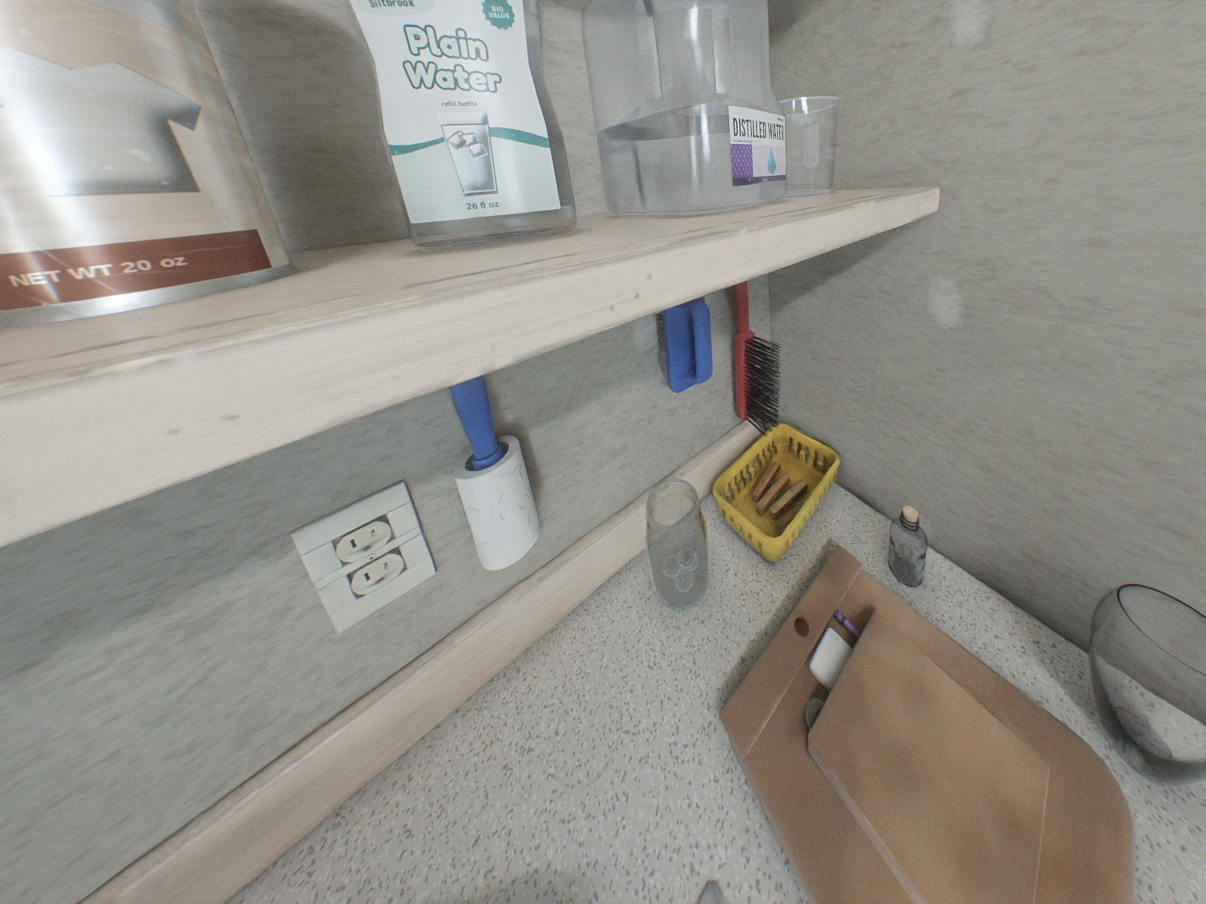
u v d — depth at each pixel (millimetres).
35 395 58
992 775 255
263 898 256
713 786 286
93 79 99
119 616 218
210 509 236
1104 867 229
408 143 160
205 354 69
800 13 456
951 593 400
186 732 242
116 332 82
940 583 411
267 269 134
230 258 123
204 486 233
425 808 288
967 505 423
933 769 260
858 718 287
